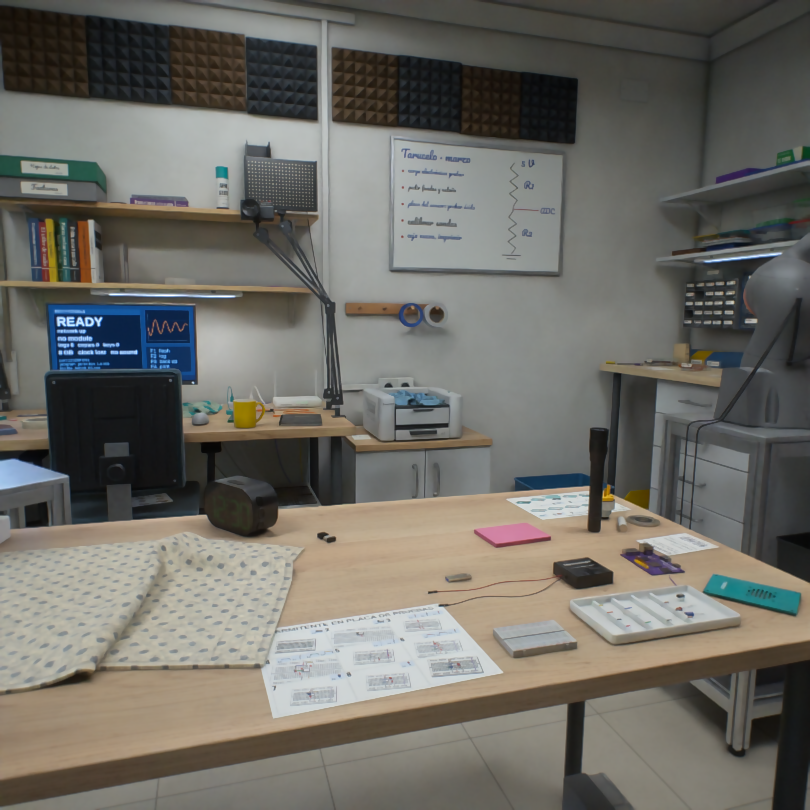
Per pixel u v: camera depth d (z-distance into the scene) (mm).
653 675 719
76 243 2417
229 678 684
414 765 1632
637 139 3281
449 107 2960
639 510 1298
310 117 2793
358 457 2590
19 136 2513
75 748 572
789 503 2554
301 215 2627
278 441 2970
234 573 943
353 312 2970
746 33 3074
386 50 2865
